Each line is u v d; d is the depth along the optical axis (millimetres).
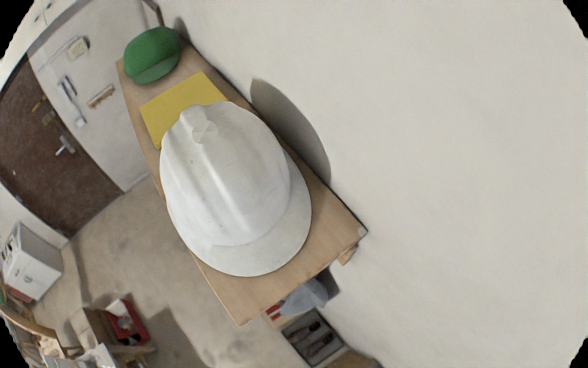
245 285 378
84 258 2144
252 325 1951
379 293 543
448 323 340
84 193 2068
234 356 1818
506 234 176
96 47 1268
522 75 102
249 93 516
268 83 416
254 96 502
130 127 2039
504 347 222
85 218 2264
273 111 468
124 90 601
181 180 315
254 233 375
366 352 1293
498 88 125
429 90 180
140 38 541
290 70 336
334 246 405
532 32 75
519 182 144
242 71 477
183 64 629
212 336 1893
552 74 78
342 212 430
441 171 218
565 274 113
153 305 1988
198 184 315
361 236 412
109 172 2176
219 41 482
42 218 1721
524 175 137
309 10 230
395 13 157
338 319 1348
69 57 1124
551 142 103
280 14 271
